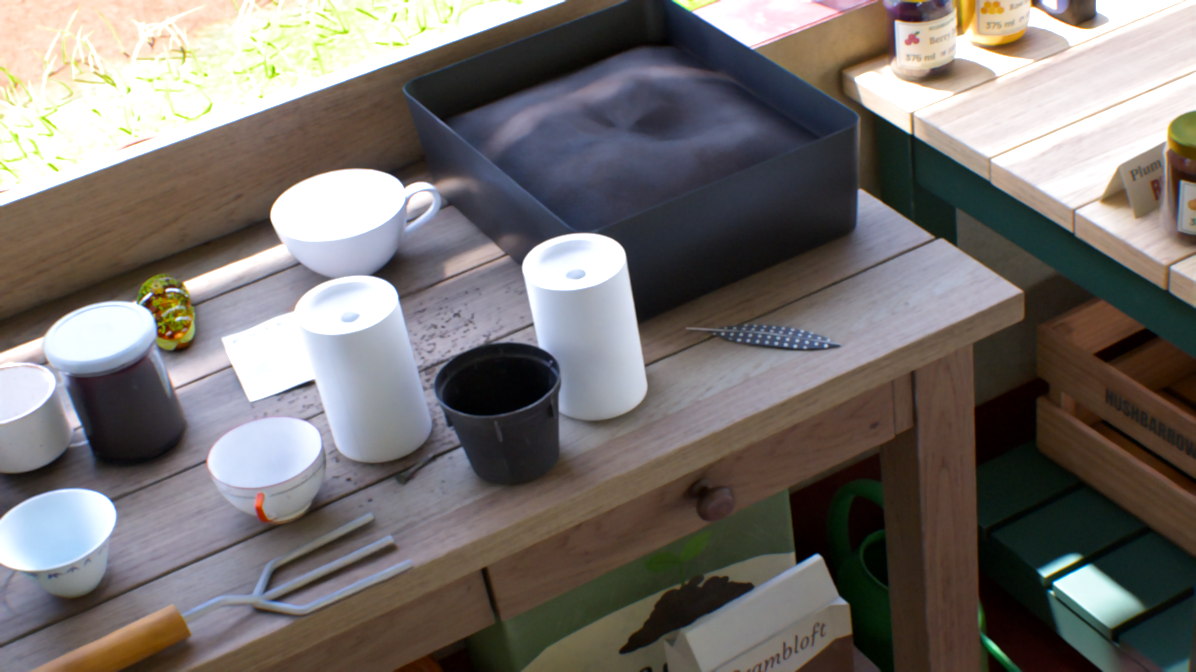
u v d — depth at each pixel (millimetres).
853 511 2555
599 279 1460
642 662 2102
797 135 1692
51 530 1467
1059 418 2394
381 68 1815
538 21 1873
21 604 1454
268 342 1675
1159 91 2004
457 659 2334
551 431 1474
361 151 1854
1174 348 2497
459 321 1672
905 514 1775
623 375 1520
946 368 1653
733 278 1658
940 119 2015
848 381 1556
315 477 1460
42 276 1758
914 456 1706
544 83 1832
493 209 1709
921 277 1637
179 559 1472
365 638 1492
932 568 1797
